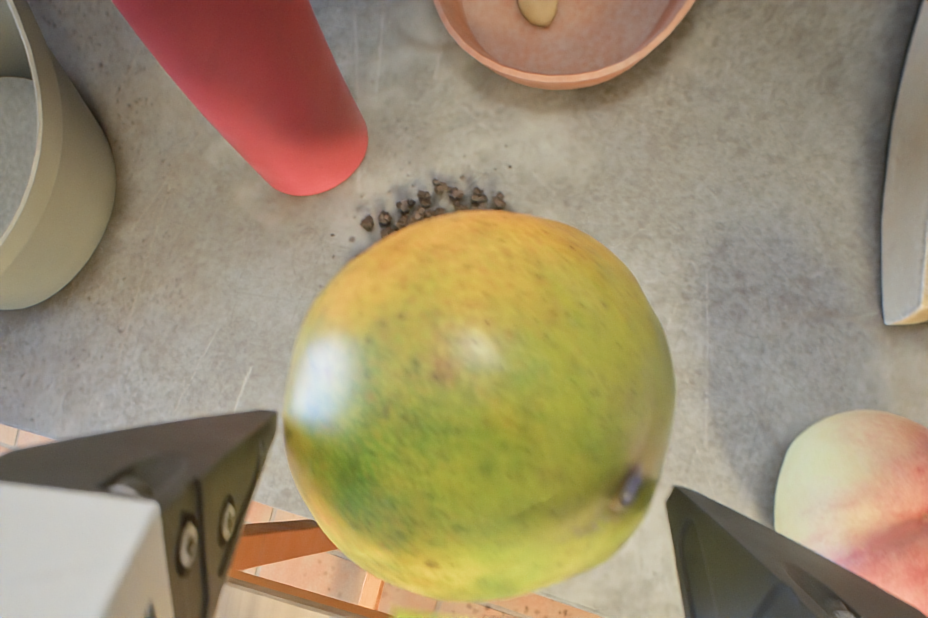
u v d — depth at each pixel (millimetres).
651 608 272
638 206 245
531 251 97
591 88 239
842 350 241
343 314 102
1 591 58
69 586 60
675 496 135
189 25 155
